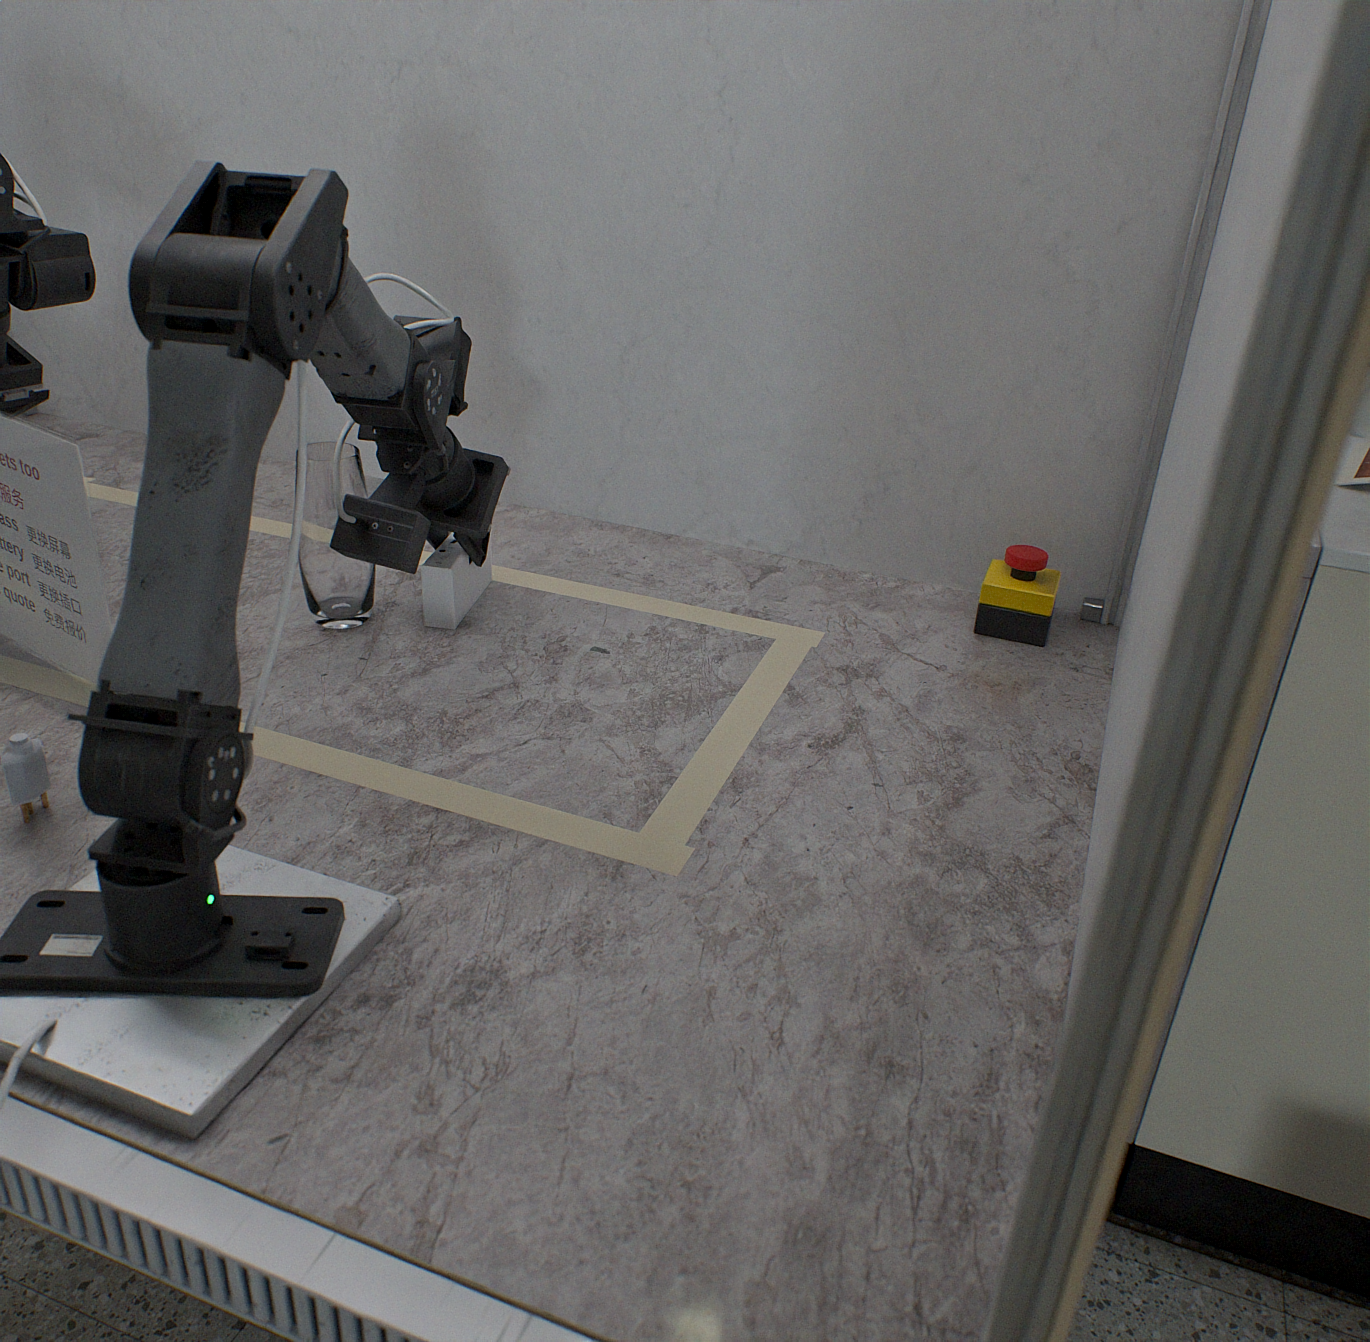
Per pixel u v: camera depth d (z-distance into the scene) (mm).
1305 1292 1582
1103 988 362
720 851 845
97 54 1387
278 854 817
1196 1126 1524
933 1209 594
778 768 945
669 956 747
